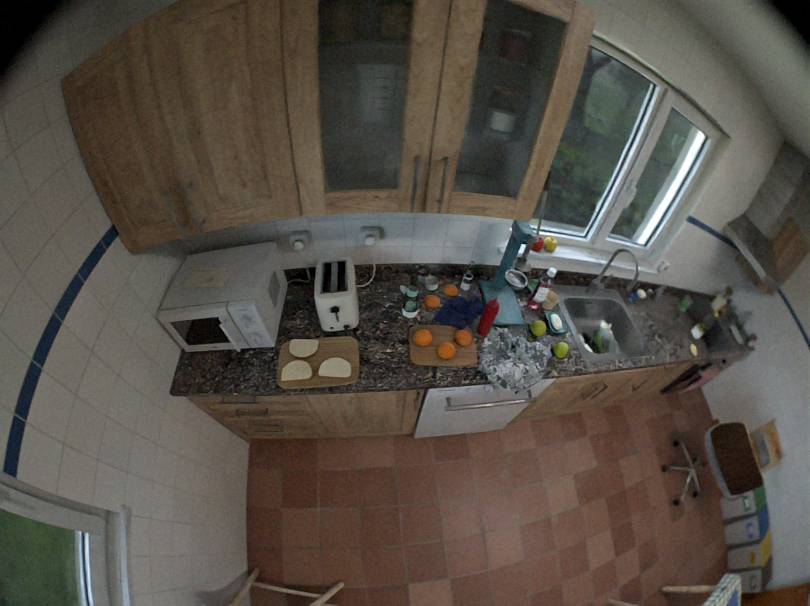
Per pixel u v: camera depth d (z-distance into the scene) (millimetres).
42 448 258
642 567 1341
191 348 1001
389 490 1656
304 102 457
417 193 717
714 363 1500
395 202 735
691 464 1645
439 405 1311
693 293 1675
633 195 1028
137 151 392
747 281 1550
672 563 1312
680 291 1648
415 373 1088
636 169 944
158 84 276
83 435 430
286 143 535
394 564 1409
